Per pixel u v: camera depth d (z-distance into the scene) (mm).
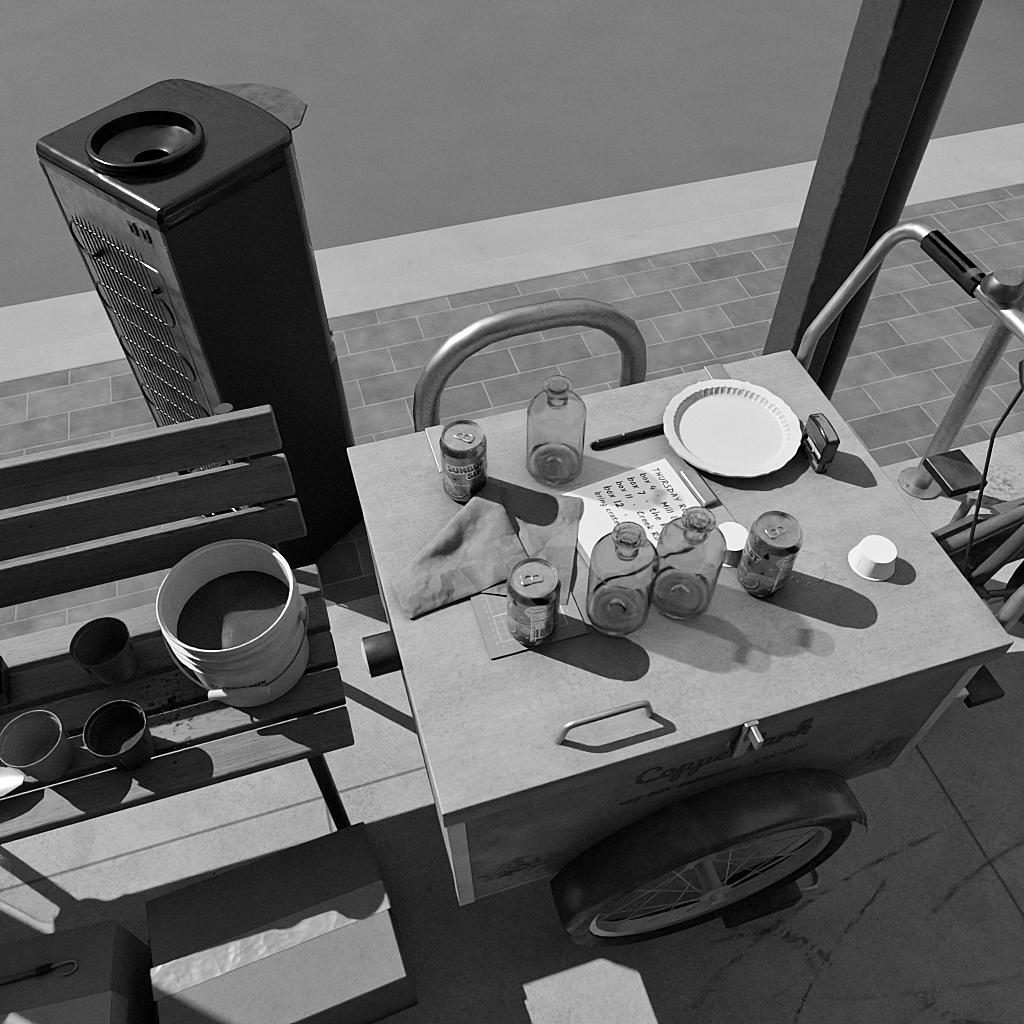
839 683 1111
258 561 1416
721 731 1074
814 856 1518
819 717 1189
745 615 1175
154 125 1522
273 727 1396
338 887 1473
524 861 1282
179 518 1402
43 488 1296
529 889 1678
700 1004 1554
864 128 1348
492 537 1234
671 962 1596
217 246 1468
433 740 1068
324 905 1454
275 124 1503
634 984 1575
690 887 1678
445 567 1209
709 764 1201
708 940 1619
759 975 1582
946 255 1247
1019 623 2037
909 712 1289
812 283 1571
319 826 1757
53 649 1489
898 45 1257
